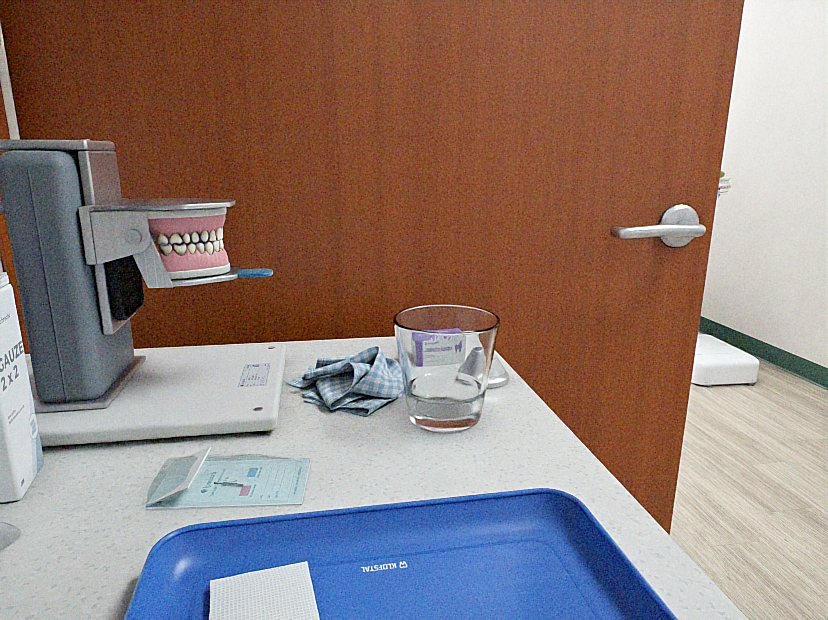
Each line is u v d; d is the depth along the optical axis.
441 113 0.798
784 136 3.006
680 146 0.855
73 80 0.730
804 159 2.889
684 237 0.882
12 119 3.697
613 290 0.901
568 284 0.889
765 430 2.385
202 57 0.742
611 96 0.822
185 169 0.774
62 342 0.460
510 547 0.330
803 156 2.894
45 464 0.424
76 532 0.348
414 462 0.428
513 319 0.892
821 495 1.928
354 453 0.441
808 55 2.842
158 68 0.739
